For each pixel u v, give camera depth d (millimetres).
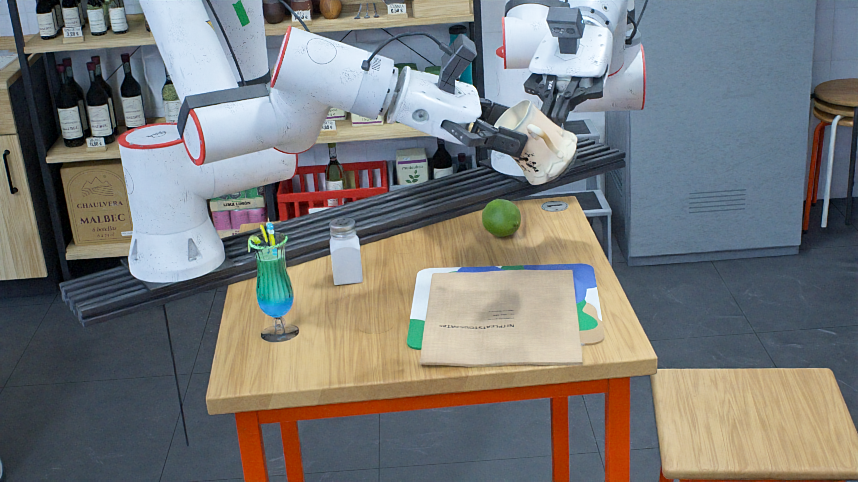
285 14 4247
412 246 1959
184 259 1799
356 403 1606
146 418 3532
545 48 1627
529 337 1623
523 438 3305
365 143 4591
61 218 4501
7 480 3275
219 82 1495
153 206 1771
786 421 1950
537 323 1660
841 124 4234
